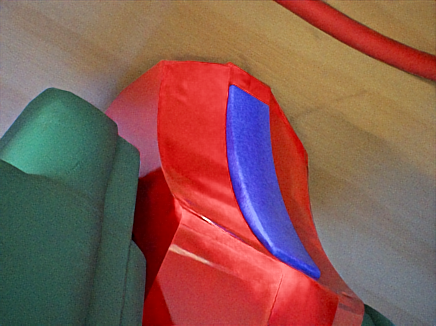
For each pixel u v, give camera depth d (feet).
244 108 0.372
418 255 0.477
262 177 0.340
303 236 0.335
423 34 0.418
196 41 0.409
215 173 0.333
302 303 0.273
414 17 0.413
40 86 0.413
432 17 0.414
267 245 0.290
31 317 0.197
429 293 0.490
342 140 0.440
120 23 0.402
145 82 0.376
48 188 0.243
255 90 0.388
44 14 0.397
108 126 0.302
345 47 0.417
